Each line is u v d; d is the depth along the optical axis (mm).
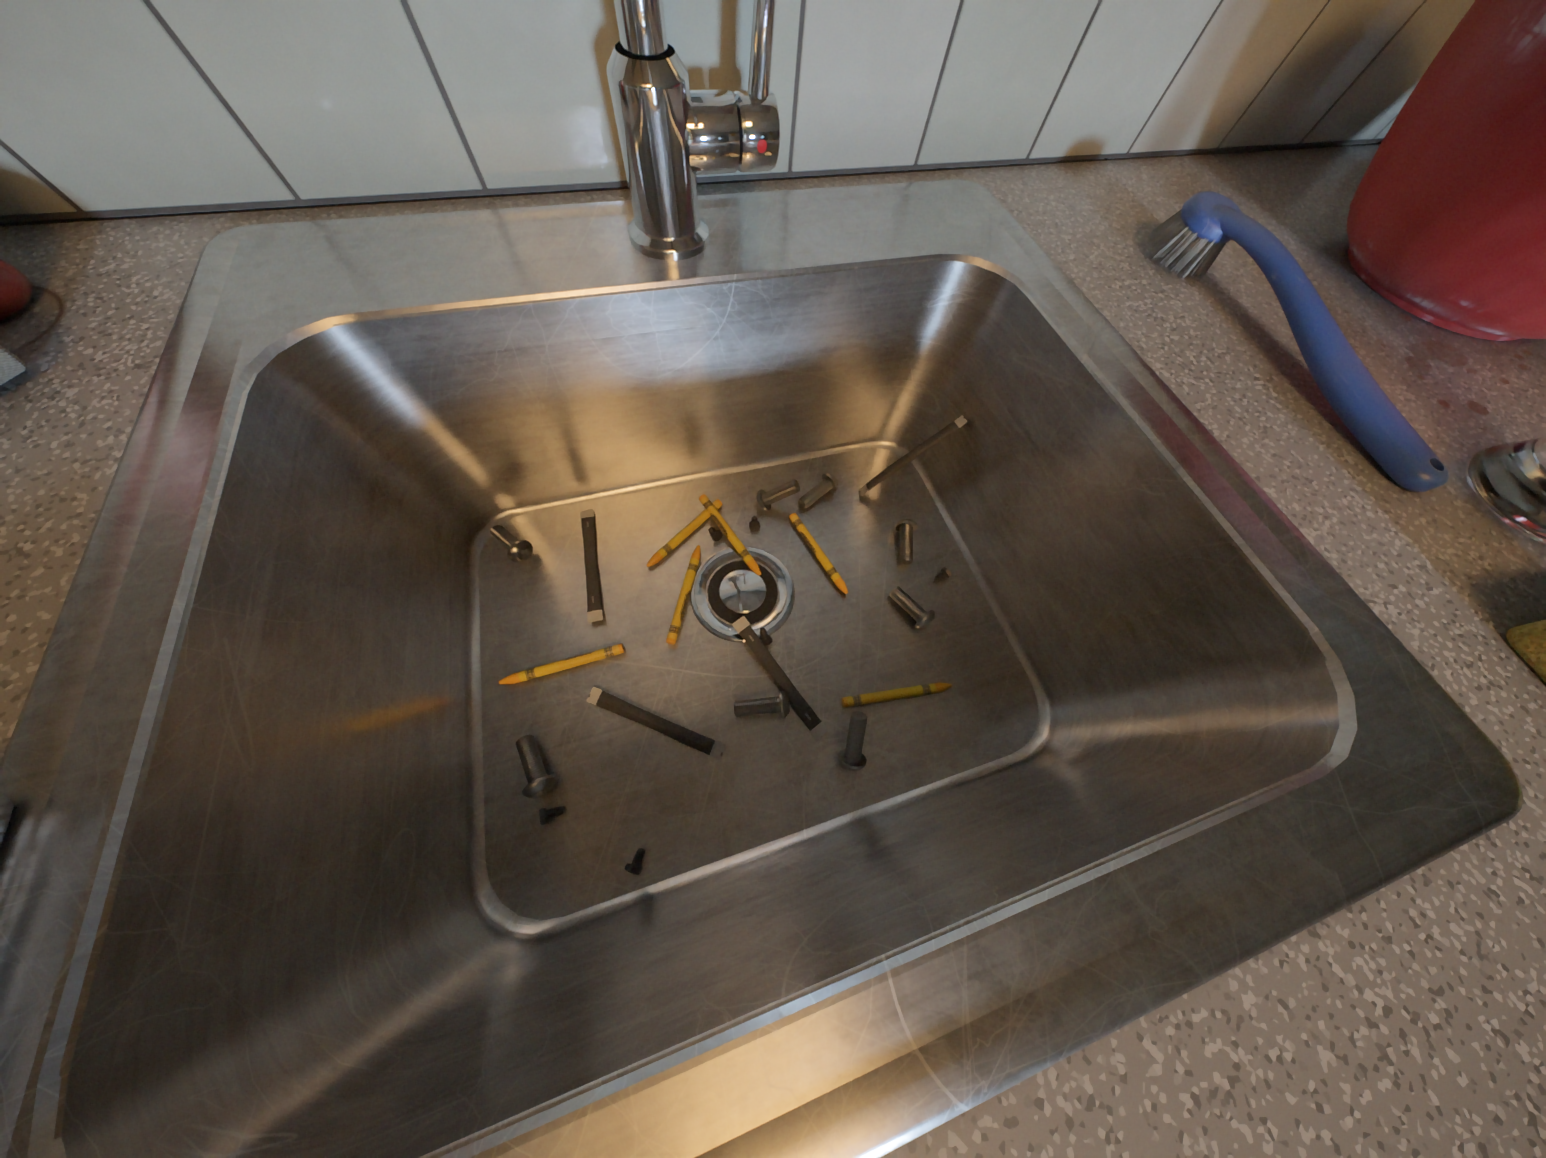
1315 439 254
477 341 263
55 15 198
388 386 268
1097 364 265
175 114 231
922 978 132
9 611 159
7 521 174
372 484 276
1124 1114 124
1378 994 141
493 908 265
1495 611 211
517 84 255
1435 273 289
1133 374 263
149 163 242
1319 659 195
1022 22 296
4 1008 115
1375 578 214
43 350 211
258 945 158
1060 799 222
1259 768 186
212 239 249
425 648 283
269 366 221
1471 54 254
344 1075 153
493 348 269
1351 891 150
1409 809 165
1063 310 286
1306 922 145
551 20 239
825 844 271
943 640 364
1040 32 303
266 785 174
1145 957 138
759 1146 114
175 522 176
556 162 290
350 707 220
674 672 336
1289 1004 138
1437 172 271
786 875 236
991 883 160
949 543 406
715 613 359
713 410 358
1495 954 149
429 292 247
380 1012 181
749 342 316
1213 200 297
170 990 134
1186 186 384
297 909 173
